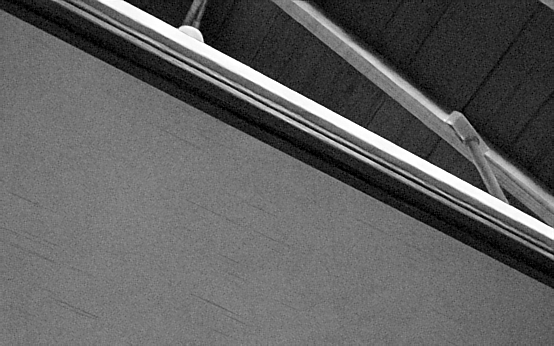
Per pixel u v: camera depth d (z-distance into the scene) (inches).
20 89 31.07
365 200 33.61
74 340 38.09
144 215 34.17
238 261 35.42
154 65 28.99
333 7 93.64
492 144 84.25
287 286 36.14
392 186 31.58
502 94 83.65
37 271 35.88
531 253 33.25
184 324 37.45
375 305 36.67
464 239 32.91
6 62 30.47
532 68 81.46
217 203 33.79
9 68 30.60
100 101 31.30
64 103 31.37
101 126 31.89
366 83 92.64
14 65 30.53
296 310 36.90
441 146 88.47
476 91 85.54
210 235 34.68
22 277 36.07
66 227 34.56
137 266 35.65
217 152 32.46
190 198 33.67
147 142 32.26
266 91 30.97
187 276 35.91
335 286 36.11
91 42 28.57
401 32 89.15
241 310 36.94
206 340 37.97
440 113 83.09
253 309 36.90
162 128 31.90
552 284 34.11
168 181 33.24
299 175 32.99
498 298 36.35
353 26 92.54
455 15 85.26
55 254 35.35
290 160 32.61
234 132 31.96
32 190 33.57
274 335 37.74
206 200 33.72
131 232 34.66
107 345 38.23
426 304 36.60
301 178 33.07
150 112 31.53
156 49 29.09
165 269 35.72
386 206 33.75
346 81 94.16
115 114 31.60
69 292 36.51
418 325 37.28
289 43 97.92
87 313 37.17
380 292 36.26
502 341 37.75
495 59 83.48
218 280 36.01
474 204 33.64
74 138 32.20
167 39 29.89
